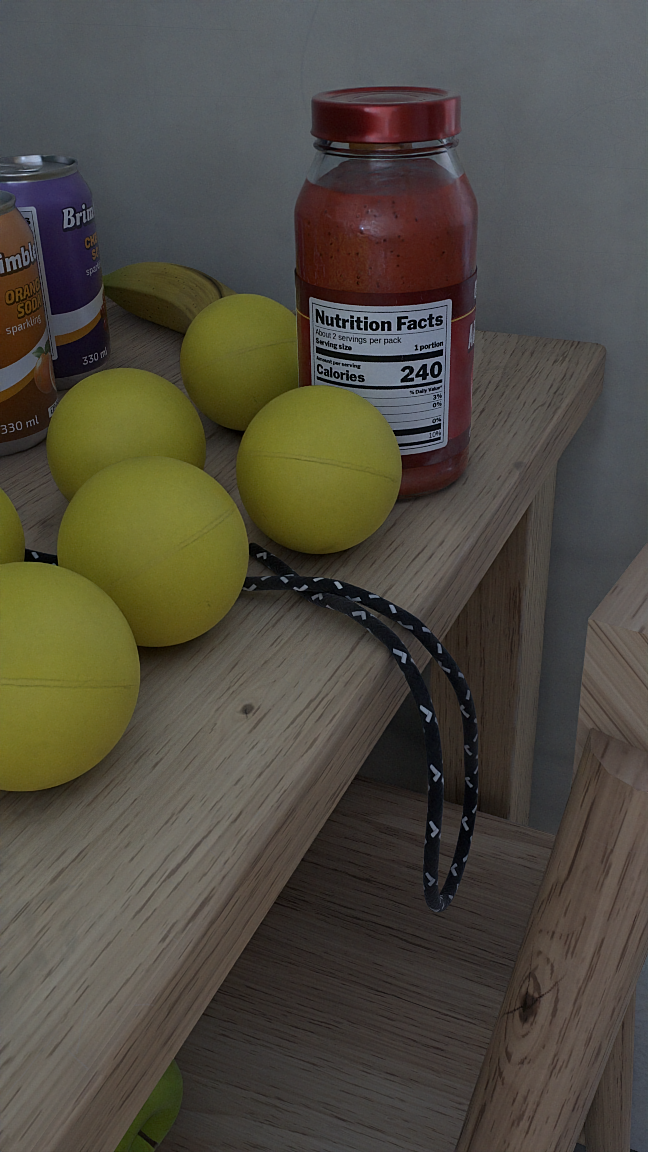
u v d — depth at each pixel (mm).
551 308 708
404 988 622
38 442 562
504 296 717
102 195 802
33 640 303
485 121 672
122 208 800
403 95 449
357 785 768
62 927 291
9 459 548
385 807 749
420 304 452
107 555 365
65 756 312
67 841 318
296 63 702
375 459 425
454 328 466
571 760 863
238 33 708
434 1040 593
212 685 382
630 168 651
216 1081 575
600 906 244
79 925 292
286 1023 604
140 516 365
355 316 455
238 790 335
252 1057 587
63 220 582
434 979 627
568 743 857
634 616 229
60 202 578
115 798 334
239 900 309
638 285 680
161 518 365
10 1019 267
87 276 605
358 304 452
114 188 796
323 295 459
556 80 646
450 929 657
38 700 302
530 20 637
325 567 449
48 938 288
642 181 652
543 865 699
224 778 340
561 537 779
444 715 751
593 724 240
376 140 429
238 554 383
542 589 726
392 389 468
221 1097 567
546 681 839
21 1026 265
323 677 384
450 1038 593
